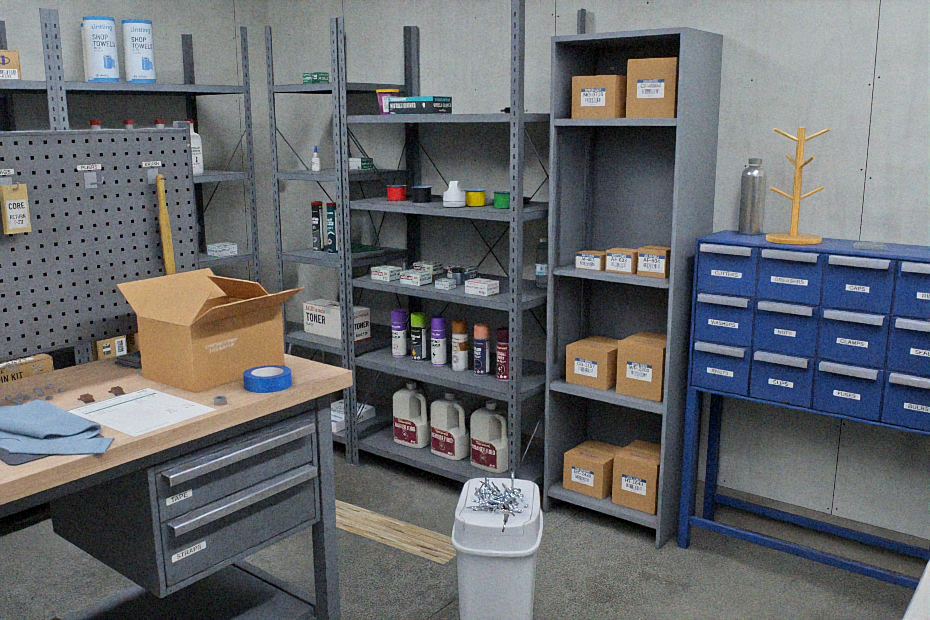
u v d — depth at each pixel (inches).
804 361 104.63
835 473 117.05
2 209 80.09
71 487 67.02
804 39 109.32
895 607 105.44
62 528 85.66
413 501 137.36
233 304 79.19
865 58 105.16
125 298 93.20
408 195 145.81
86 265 89.05
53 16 120.16
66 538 85.49
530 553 93.00
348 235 142.39
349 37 159.74
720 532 117.48
